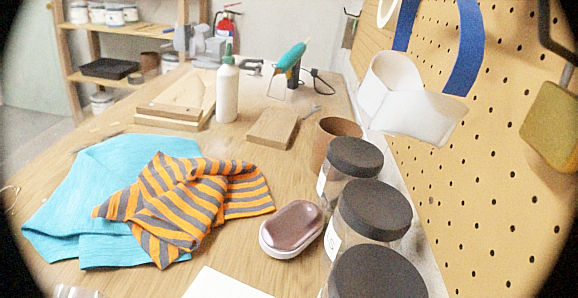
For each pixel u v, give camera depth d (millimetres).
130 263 271
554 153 110
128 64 1845
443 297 229
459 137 227
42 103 1995
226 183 388
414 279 193
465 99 227
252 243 330
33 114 2006
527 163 148
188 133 530
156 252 281
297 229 326
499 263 152
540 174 136
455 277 192
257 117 636
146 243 282
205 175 373
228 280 281
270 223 328
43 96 1960
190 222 314
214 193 359
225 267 295
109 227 283
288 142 550
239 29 1738
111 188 322
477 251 176
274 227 323
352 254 206
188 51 892
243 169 437
